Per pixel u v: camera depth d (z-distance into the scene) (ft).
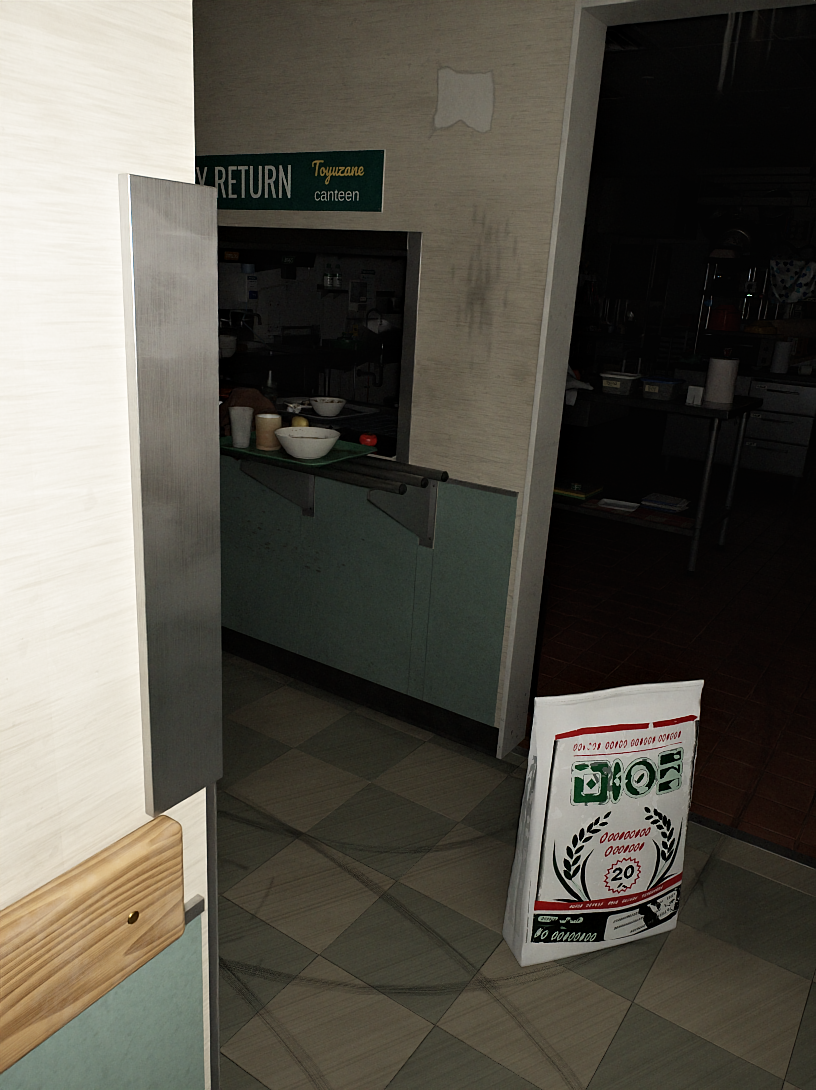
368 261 23.028
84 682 2.126
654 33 14.817
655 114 21.672
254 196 8.995
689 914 6.801
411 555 8.898
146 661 2.239
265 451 8.509
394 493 8.040
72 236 1.833
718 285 22.739
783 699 10.538
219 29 8.785
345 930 6.421
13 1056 2.075
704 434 22.212
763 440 21.439
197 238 2.065
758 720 9.983
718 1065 5.488
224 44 8.792
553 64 6.968
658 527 14.954
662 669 11.168
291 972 6.012
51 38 1.701
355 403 11.651
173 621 2.282
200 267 2.093
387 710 9.596
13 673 1.951
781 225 23.985
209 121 9.135
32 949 2.050
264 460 8.410
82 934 2.176
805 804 8.381
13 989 2.029
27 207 1.736
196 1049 2.821
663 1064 5.471
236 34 8.679
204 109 9.136
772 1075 5.441
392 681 9.443
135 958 2.362
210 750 2.523
